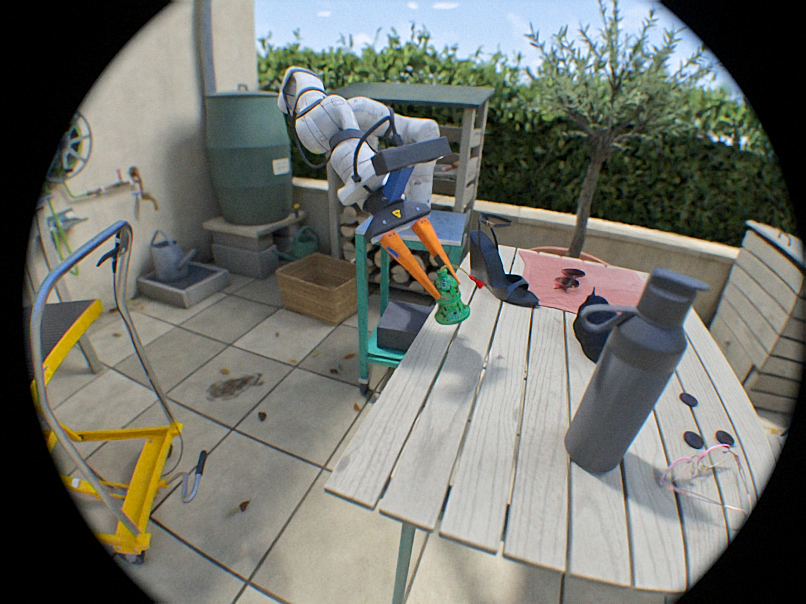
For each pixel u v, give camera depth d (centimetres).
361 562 89.5
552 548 31.5
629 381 32.3
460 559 91.7
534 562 30.4
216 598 76.3
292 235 254.4
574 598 81.9
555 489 37.3
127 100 165.8
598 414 36.0
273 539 92.7
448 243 105.8
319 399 142.4
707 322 199.2
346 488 36.3
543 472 39.2
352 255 220.6
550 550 31.3
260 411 134.5
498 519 34.1
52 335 66.6
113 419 122.0
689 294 28.0
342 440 125.7
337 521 99.3
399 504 35.1
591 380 37.5
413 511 34.6
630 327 31.6
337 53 253.1
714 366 58.4
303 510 101.3
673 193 210.7
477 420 45.8
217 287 214.3
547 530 33.1
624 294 82.0
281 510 100.6
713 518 33.0
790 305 120.8
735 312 167.2
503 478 38.4
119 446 112.0
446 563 90.6
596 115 123.3
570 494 37.4
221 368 154.2
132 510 83.3
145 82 172.2
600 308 33.0
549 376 54.4
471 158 200.6
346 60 253.7
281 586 81.8
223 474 108.9
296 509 101.6
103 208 172.0
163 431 107.0
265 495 104.3
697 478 38.0
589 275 90.9
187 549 86.2
